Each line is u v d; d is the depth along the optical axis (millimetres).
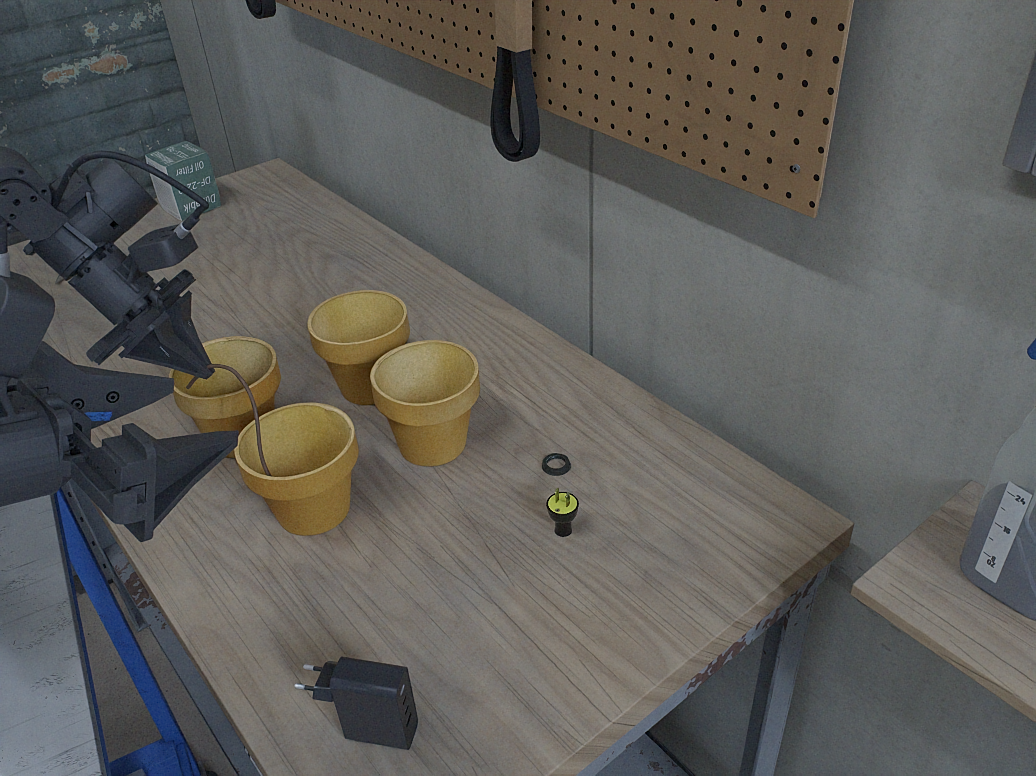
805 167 791
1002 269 746
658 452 1045
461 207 1382
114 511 462
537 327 1258
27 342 454
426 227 1497
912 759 1097
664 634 846
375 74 1417
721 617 858
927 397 858
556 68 993
